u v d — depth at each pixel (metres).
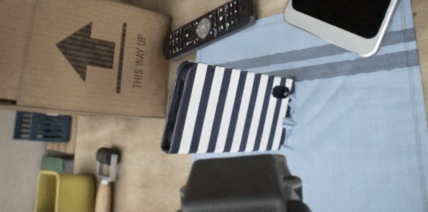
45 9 0.508
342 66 0.415
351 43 0.404
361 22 0.404
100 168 0.693
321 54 0.438
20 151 2.039
